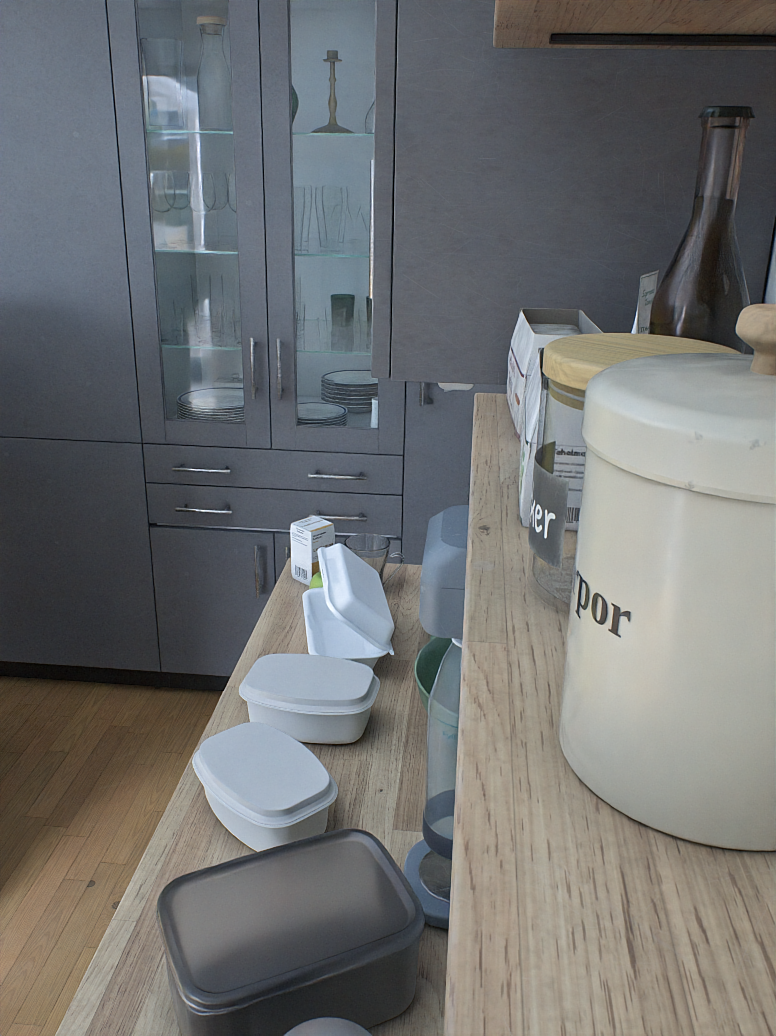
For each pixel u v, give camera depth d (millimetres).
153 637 2911
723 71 761
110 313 2551
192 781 1183
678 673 274
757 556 253
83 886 2225
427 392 2544
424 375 877
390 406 2568
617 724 295
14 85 2361
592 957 249
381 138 807
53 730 2819
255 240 2442
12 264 2528
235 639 2885
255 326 2524
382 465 2632
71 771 2635
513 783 318
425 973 912
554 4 528
